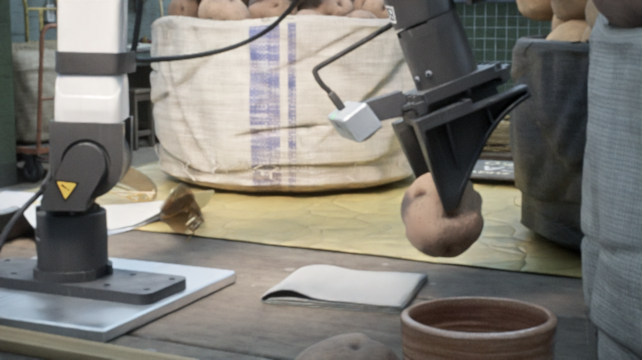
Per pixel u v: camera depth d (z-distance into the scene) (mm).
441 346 592
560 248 1189
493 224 1323
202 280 1011
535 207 1184
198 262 1135
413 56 956
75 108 938
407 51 960
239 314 942
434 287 1033
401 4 944
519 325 654
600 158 660
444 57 946
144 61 1000
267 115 1470
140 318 902
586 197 712
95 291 942
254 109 1467
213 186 1539
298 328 901
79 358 806
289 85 1460
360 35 1475
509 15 4992
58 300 942
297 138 1473
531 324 646
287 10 1103
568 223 1130
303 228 1295
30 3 8014
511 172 1640
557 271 1087
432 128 920
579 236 1121
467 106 922
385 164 1548
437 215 952
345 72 1473
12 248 1201
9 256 1162
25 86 6830
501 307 661
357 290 995
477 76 943
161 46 1562
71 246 958
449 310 664
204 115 1503
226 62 1468
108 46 940
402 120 1015
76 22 937
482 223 966
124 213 1383
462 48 952
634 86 620
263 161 1483
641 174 620
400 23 953
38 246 971
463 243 957
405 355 619
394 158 1556
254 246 1211
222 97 1479
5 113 6593
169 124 1558
